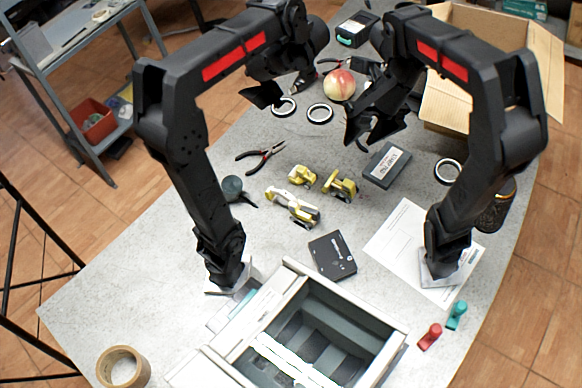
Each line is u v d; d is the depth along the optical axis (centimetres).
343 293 47.6
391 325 40.9
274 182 86.4
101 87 320.2
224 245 65.0
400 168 71.0
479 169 31.5
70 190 248.8
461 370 88.1
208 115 244.2
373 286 59.4
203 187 57.2
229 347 51.0
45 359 169.3
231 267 67.3
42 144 298.1
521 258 98.8
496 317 92.0
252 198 86.2
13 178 283.2
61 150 282.6
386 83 54.2
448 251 49.2
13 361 174.4
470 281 49.2
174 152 49.4
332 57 106.0
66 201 243.1
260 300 54.2
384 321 41.8
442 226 47.3
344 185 72.7
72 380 156.4
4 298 111.9
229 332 52.7
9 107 365.2
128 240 92.8
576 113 114.1
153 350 70.3
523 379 71.0
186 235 87.0
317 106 95.0
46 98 346.2
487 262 49.2
